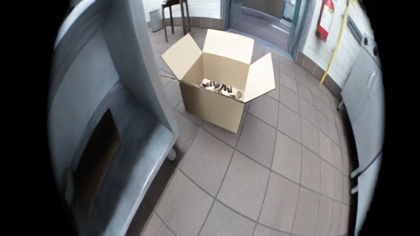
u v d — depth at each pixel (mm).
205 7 1185
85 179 145
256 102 620
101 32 265
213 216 324
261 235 270
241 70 563
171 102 612
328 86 782
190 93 462
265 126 531
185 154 454
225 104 417
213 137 500
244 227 297
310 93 709
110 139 272
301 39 790
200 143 482
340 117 566
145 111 363
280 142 480
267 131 515
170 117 273
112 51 288
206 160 442
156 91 201
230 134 508
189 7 1276
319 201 275
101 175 191
